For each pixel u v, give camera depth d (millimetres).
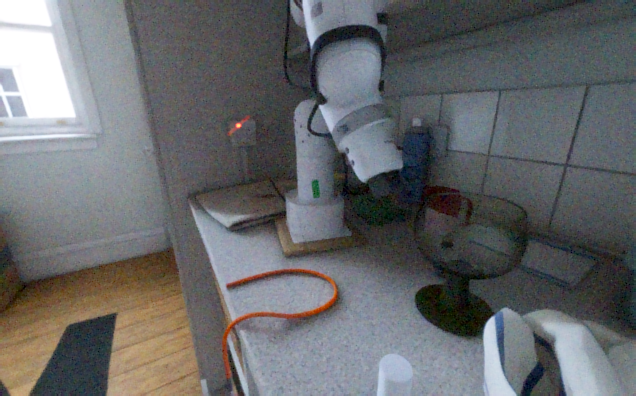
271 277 463
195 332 1090
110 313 1649
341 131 315
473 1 464
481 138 674
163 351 1381
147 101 811
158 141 831
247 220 656
